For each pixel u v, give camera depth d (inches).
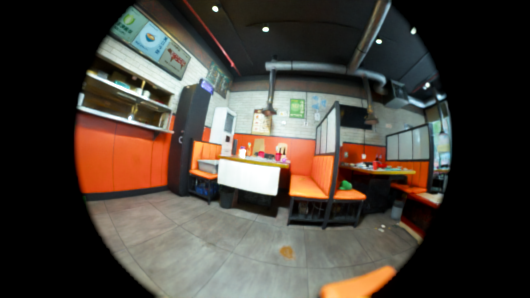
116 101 92.79
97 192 17.58
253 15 53.14
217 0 39.01
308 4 39.43
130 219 22.56
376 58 59.33
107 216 15.06
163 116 160.78
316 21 50.39
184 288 10.18
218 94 110.07
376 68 69.46
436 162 67.17
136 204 33.01
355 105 97.02
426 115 62.55
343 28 48.33
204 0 37.54
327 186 48.29
